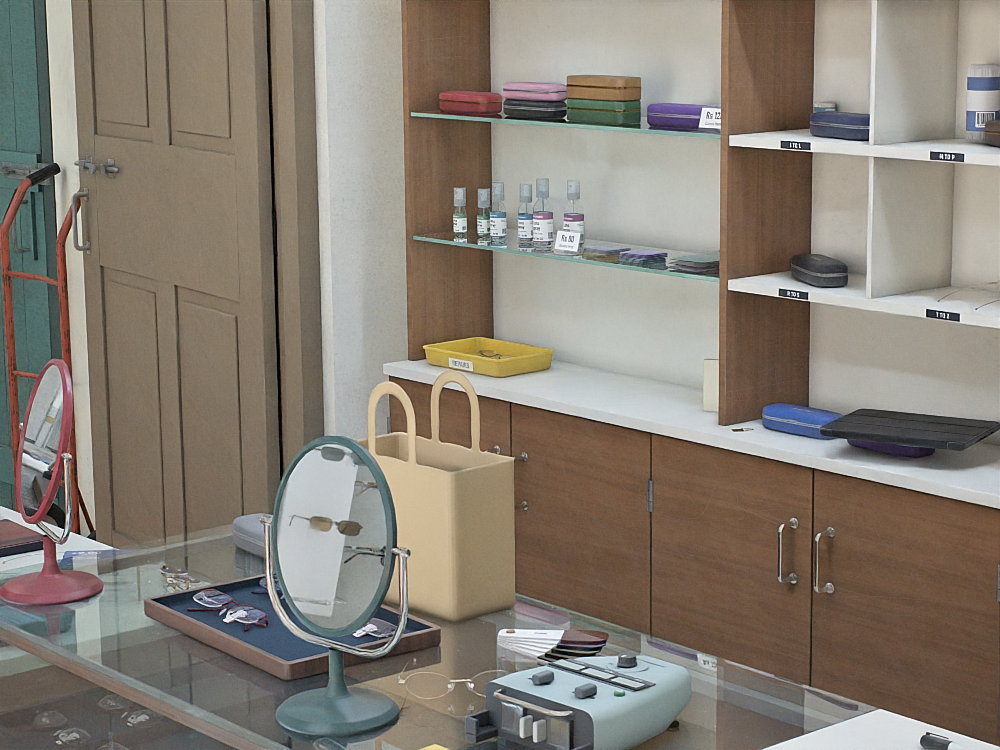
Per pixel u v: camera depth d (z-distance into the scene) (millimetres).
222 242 5147
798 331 4140
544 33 4619
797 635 3897
